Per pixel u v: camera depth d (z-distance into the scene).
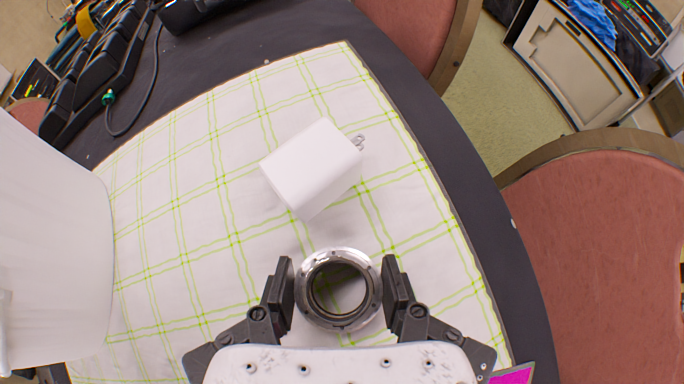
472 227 0.170
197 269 0.166
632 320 0.079
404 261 0.165
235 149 0.198
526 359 0.130
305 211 0.149
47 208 0.089
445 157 0.189
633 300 0.085
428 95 0.209
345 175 0.147
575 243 0.168
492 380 0.126
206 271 0.166
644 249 0.082
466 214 0.174
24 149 0.065
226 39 0.261
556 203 0.193
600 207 0.136
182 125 0.213
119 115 0.234
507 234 0.165
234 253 0.170
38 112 0.281
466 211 0.174
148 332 0.147
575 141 0.165
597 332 0.119
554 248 0.197
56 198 0.102
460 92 1.125
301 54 0.235
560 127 1.059
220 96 0.221
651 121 1.171
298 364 0.066
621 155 0.107
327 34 0.248
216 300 0.158
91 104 0.225
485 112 1.082
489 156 0.999
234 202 0.183
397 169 0.187
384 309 0.132
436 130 0.197
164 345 0.144
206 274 0.165
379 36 0.241
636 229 0.093
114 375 0.125
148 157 0.203
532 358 0.129
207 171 0.193
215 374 0.058
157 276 0.164
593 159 0.140
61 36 0.990
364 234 0.172
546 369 0.122
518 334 0.139
